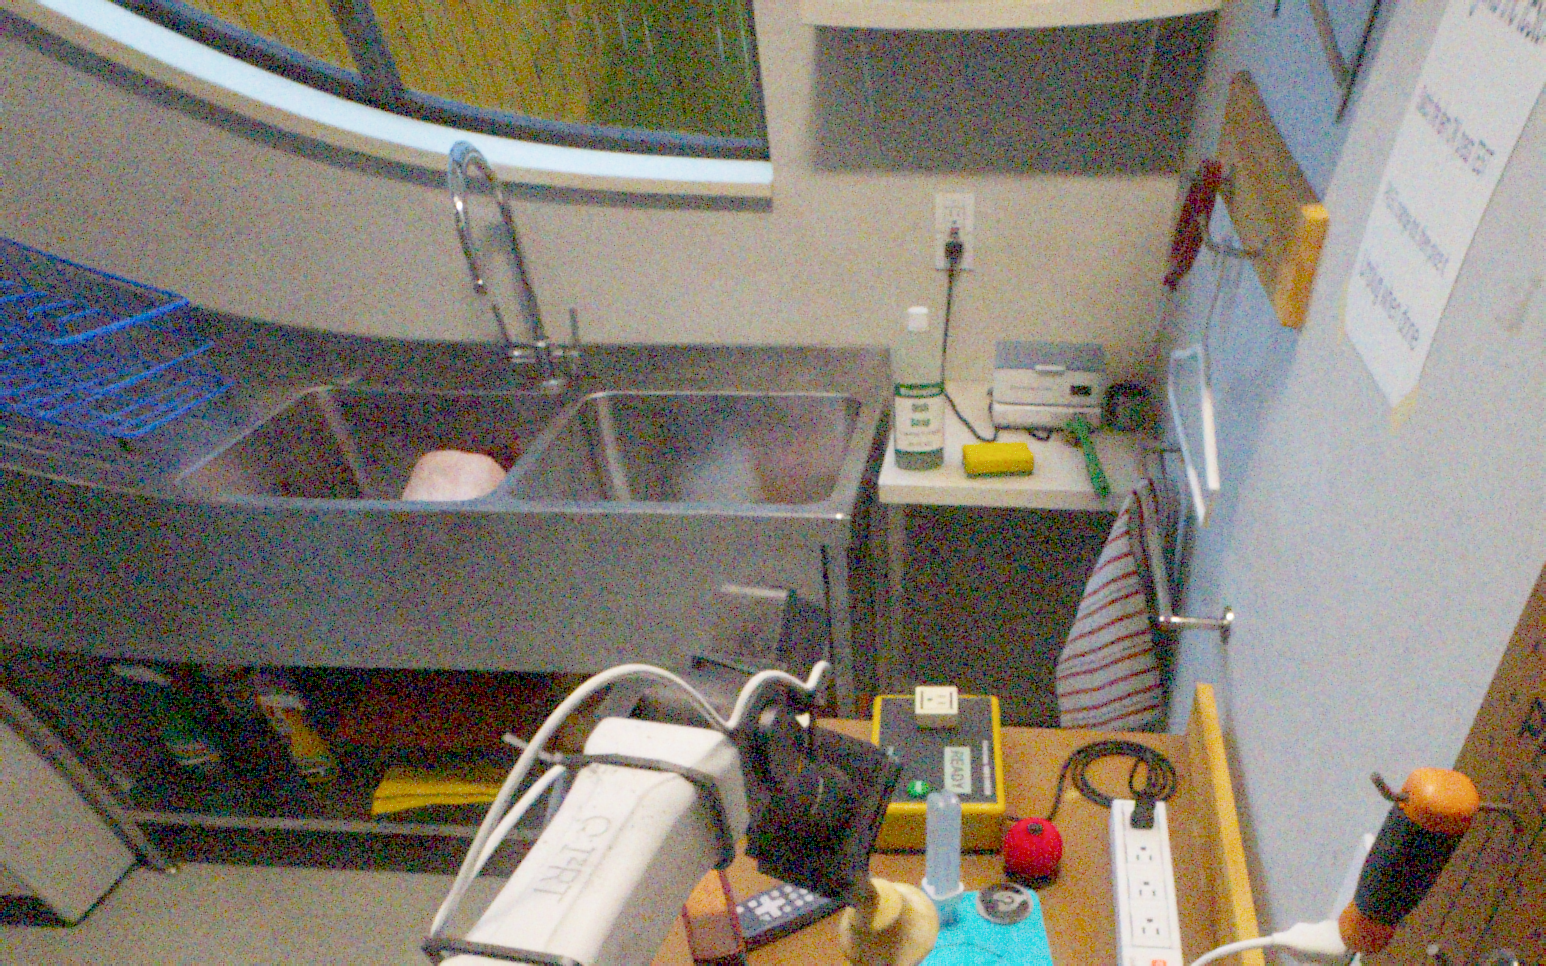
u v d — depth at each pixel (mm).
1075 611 2328
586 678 2356
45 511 1689
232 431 1813
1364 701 720
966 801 1020
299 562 1700
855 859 636
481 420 1998
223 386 1887
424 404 1983
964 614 2355
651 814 409
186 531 1677
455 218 1638
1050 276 1828
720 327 1935
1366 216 767
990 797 1024
